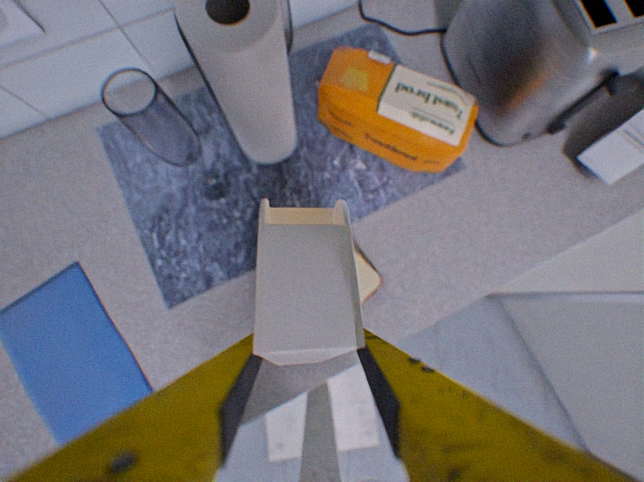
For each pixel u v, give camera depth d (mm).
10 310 417
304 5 497
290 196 467
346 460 1217
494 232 474
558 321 1080
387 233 466
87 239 444
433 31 536
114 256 441
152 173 464
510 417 60
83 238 444
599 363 990
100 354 412
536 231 477
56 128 475
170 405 65
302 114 495
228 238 450
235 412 75
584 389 1113
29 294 422
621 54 325
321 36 530
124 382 407
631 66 350
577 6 327
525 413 1282
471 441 53
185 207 456
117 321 424
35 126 482
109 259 440
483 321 1349
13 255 435
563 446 52
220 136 481
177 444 52
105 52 422
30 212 448
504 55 403
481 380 1300
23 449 389
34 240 440
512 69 398
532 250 471
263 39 259
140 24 410
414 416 62
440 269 459
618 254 715
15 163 461
